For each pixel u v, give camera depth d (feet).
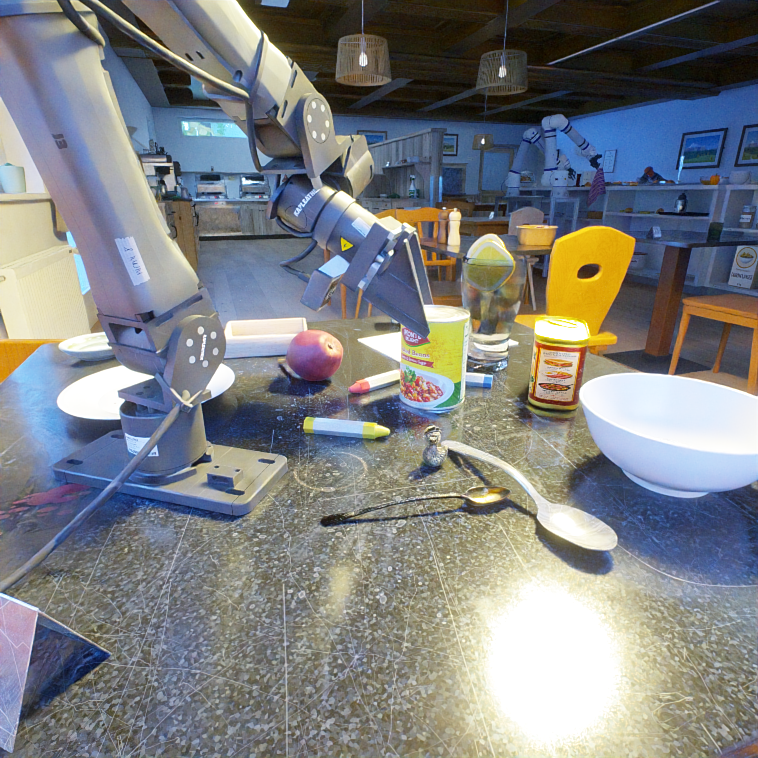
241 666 0.815
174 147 33.235
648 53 23.134
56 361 2.281
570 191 21.143
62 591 0.968
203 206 33.075
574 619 0.905
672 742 0.703
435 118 37.085
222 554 1.067
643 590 0.971
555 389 1.739
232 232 34.367
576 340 1.657
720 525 1.160
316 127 1.479
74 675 0.800
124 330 1.219
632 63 24.035
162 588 0.975
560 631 0.880
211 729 0.720
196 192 34.542
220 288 17.275
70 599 0.949
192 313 1.228
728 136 26.829
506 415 1.731
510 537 1.120
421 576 1.006
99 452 1.413
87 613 0.917
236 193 35.396
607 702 0.758
